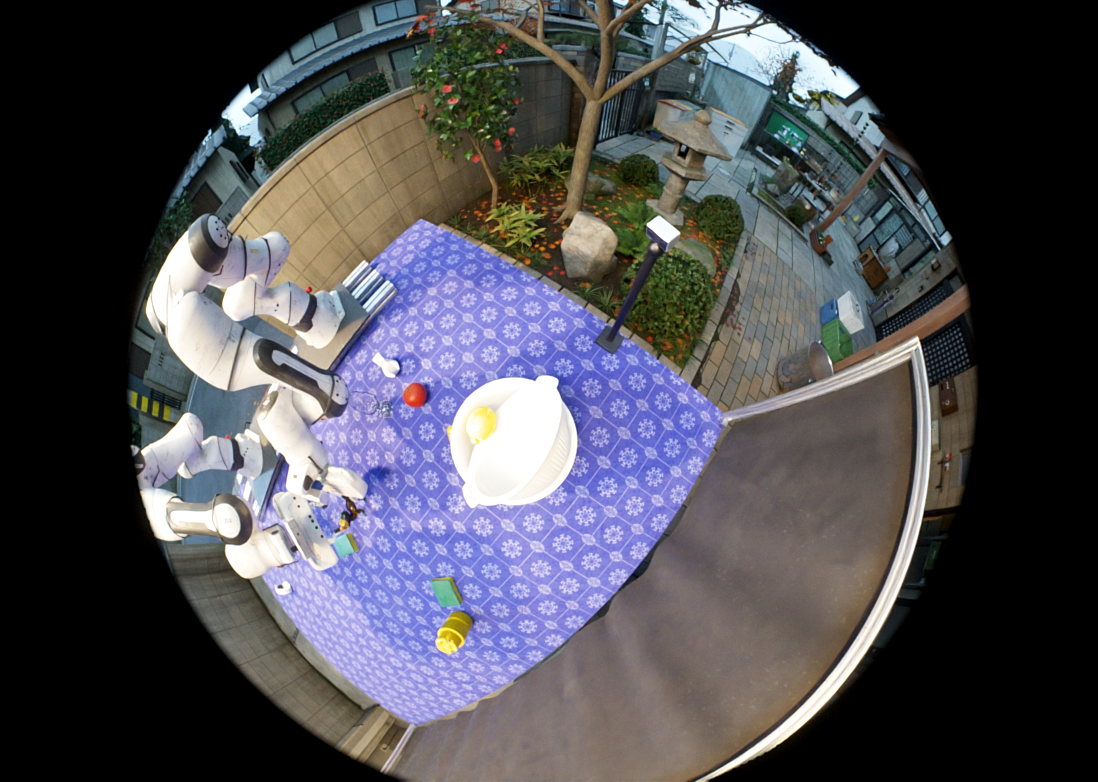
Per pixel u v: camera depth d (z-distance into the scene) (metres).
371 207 1.128
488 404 0.536
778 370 1.433
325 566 0.307
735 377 1.448
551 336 0.649
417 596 0.448
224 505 0.129
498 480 0.462
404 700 0.272
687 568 0.361
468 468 0.461
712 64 1.472
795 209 1.961
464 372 0.619
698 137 0.910
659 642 0.253
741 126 2.026
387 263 0.729
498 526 0.519
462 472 0.447
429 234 0.764
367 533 0.490
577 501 0.539
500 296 0.682
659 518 0.525
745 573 0.242
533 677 0.358
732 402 1.401
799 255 1.939
